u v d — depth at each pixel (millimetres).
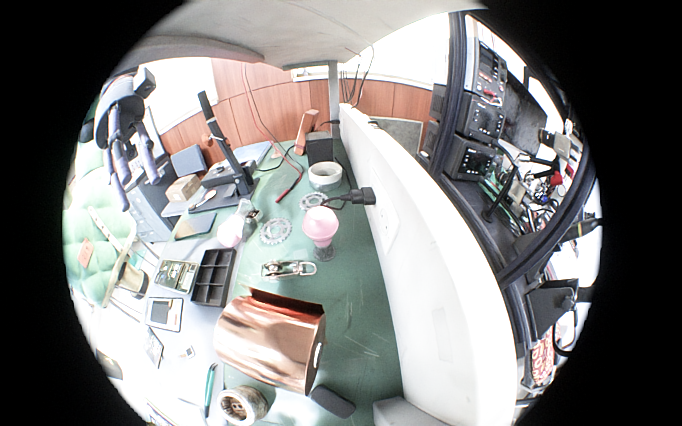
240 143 1080
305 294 240
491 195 381
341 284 249
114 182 53
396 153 200
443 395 57
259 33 102
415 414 66
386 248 208
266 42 146
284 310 150
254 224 344
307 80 794
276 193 416
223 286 227
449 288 86
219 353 106
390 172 179
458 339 67
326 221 211
